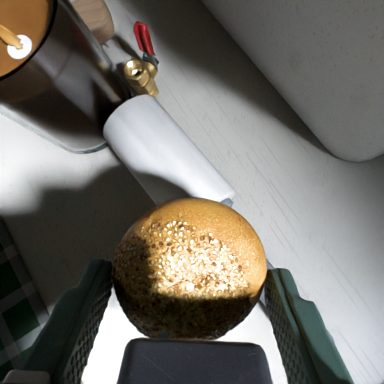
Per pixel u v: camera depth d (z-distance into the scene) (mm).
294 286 159
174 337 158
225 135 291
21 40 219
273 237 272
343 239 265
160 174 241
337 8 145
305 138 281
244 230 159
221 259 149
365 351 251
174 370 71
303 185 276
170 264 148
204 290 149
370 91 164
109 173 300
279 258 269
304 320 137
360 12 134
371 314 254
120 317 279
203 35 309
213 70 302
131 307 158
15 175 313
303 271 265
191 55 307
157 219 156
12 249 298
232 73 299
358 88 172
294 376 125
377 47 139
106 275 162
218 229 152
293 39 199
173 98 303
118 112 252
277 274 167
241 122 291
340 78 181
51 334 122
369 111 178
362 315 255
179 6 317
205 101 298
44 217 302
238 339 264
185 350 75
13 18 222
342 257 263
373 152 230
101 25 286
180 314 152
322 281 262
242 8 235
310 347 124
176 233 150
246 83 296
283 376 256
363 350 251
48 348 116
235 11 251
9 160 316
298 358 122
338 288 260
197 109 298
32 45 218
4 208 309
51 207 303
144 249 152
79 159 306
